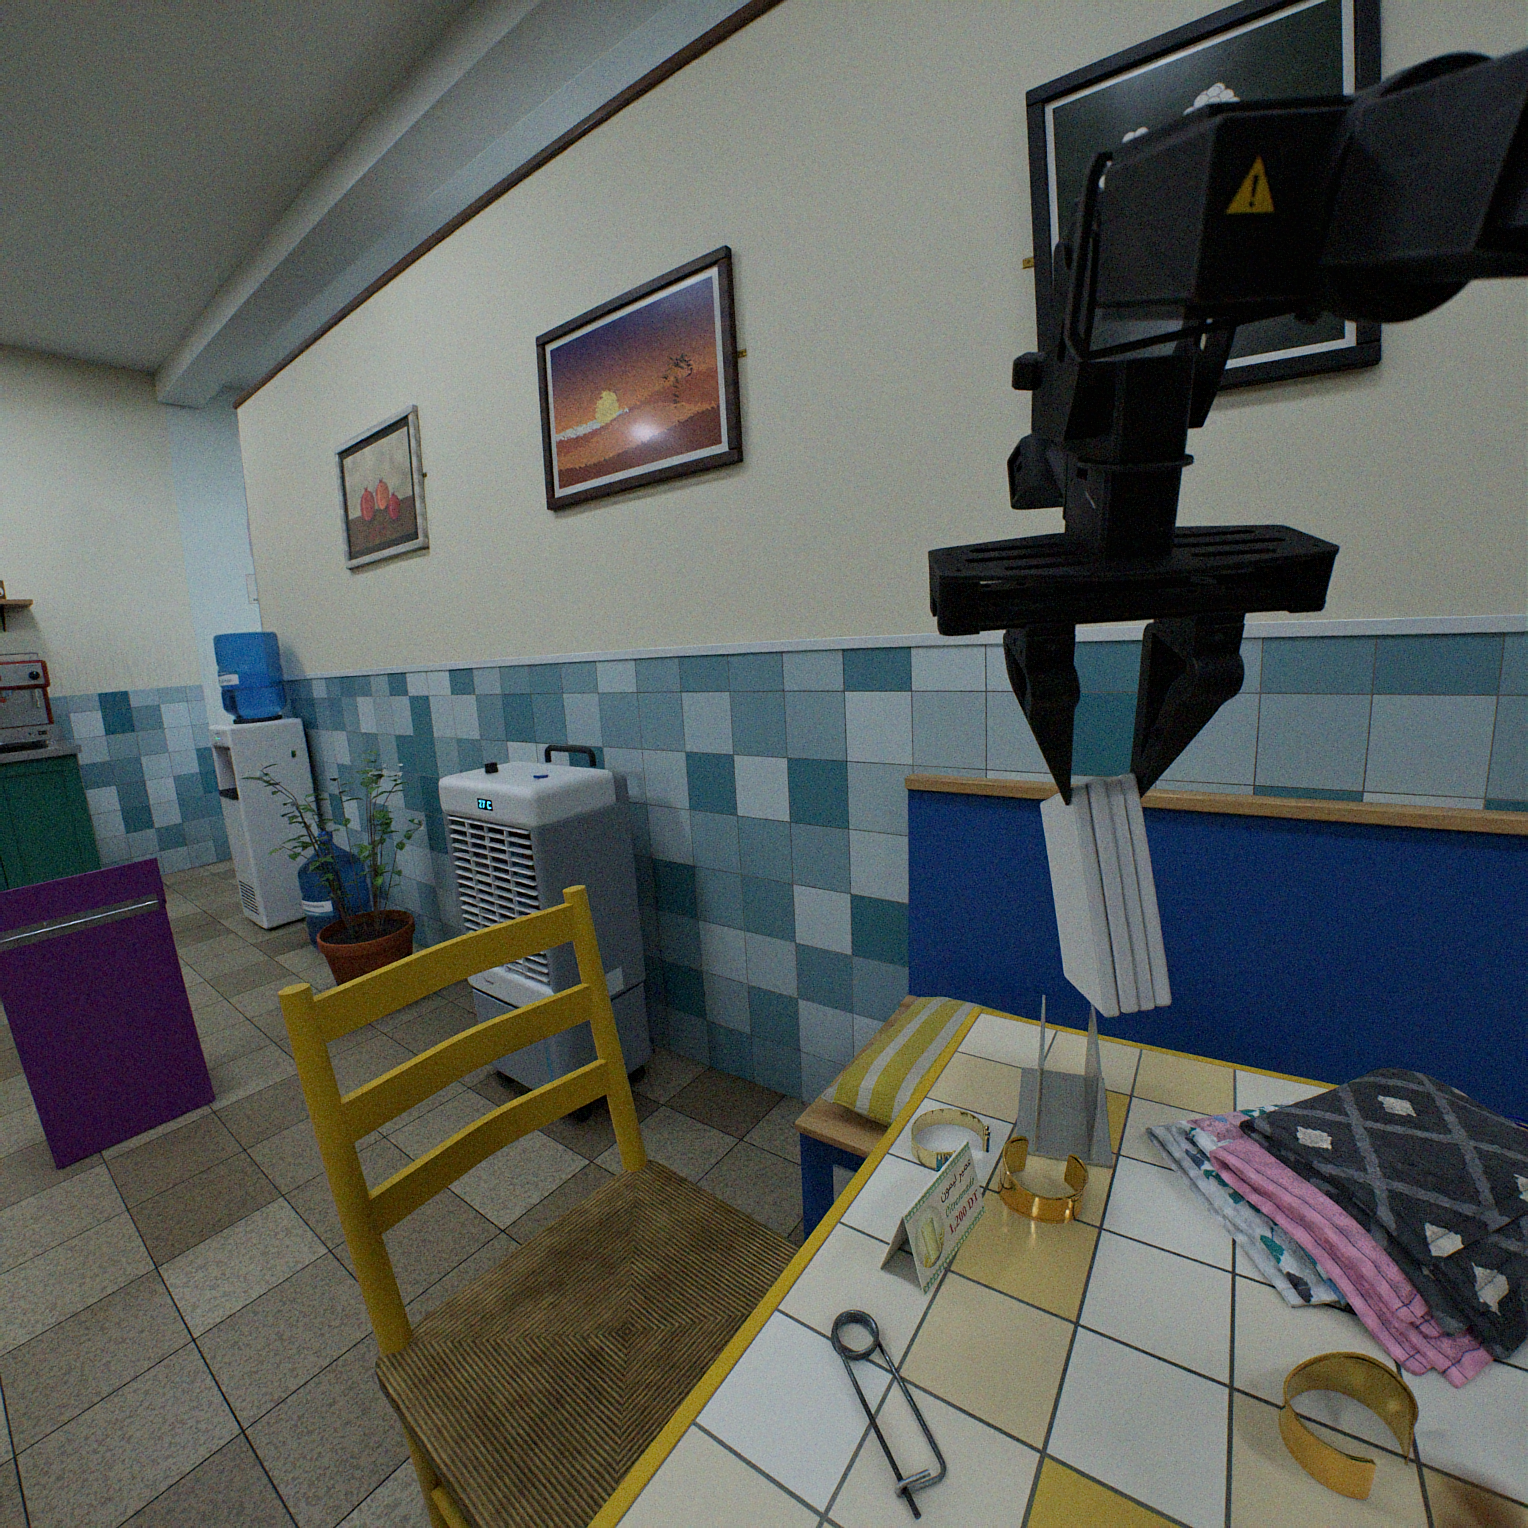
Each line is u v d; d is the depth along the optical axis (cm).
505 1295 71.3
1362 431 87.7
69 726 345.7
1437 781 89.3
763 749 158.5
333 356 244.2
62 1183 141.0
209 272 277.0
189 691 394.1
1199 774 108.0
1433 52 75.0
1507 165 8.6
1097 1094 49.5
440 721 236.9
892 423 127.7
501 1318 68.5
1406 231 10.2
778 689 153.4
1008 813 125.0
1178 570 22.6
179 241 252.9
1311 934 99.2
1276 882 101.1
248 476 308.4
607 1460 54.4
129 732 369.3
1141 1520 27.7
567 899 87.3
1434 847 88.4
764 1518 29.2
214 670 404.9
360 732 275.9
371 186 215.6
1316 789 98.5
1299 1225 39.2
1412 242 10.1
